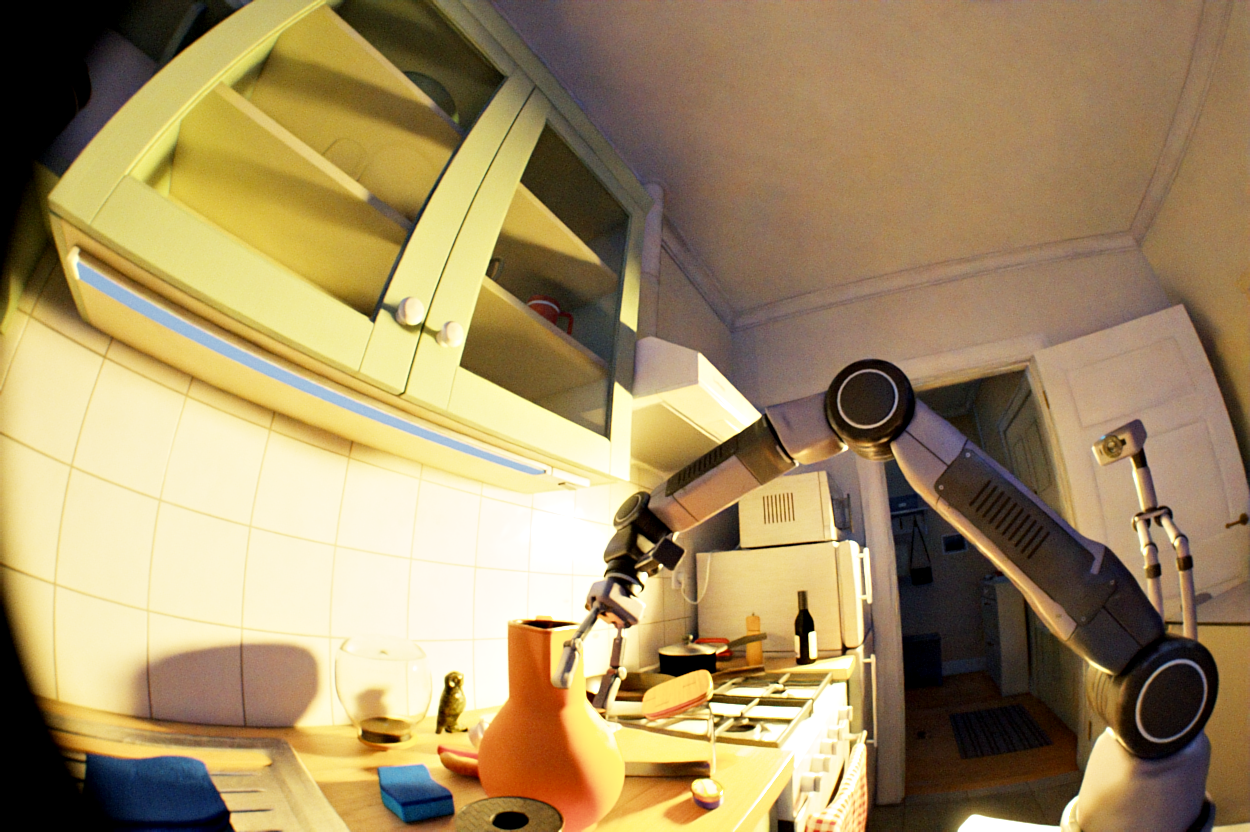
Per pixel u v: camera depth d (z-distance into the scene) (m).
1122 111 0.981
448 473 0.731
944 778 1.466
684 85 1.193
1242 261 0.845
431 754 0.401
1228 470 0.971
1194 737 0.122
